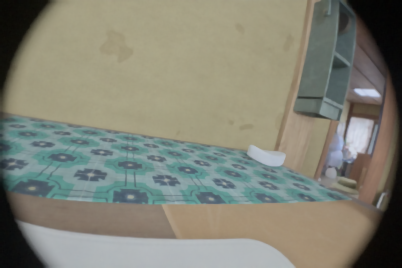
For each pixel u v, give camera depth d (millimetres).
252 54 498
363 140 5017
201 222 129
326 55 474
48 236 75
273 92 553
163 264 81
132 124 421
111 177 165
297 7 523
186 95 454
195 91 460
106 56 370
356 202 246
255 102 536
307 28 529
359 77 3353
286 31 525
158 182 179
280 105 575
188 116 467
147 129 436
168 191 164
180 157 290
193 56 439
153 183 174
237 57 483
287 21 519
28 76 318
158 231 110
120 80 391
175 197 156
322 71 483
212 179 222
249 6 463
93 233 93
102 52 365
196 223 127
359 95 4495
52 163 158
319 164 717
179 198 156
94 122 389
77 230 91
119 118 407
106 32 358
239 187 215
